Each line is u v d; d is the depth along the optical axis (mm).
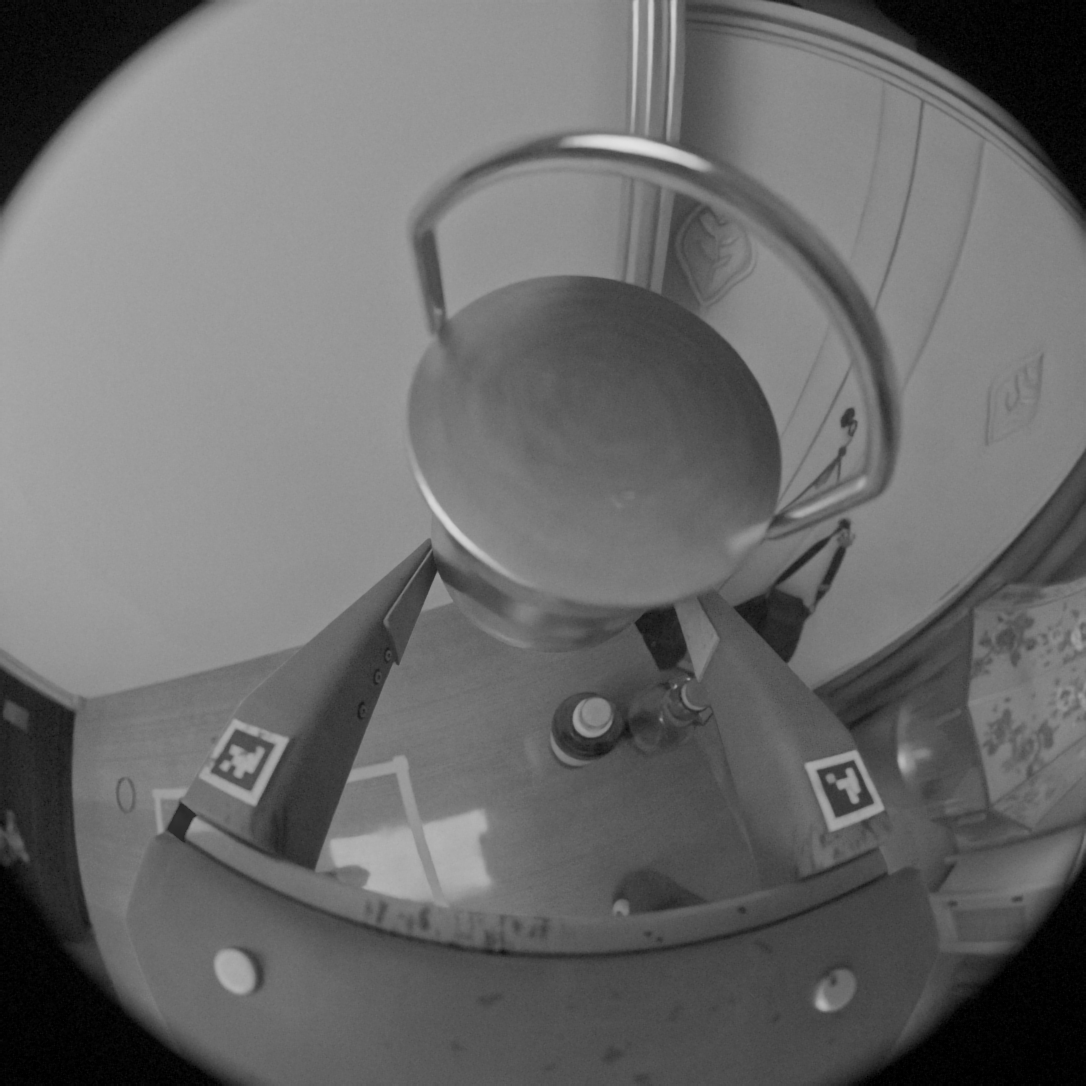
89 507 191
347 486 331
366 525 377
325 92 88
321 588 422
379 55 79
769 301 354
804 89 127
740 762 56
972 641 353
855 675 930
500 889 308
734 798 925
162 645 366
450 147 151
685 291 401
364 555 409
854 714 974
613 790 386
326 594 433
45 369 92
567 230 223
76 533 193
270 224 144
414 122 129
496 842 346
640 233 213
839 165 181
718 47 128
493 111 136
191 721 392
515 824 361
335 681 57
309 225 157
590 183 196
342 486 328
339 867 305
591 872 322
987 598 382
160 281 125
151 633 340
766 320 374
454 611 543
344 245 179
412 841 340
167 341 158
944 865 502
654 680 475
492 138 153
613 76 124
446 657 498
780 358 399
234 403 222
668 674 1214
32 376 83
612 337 51
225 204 116
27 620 184
